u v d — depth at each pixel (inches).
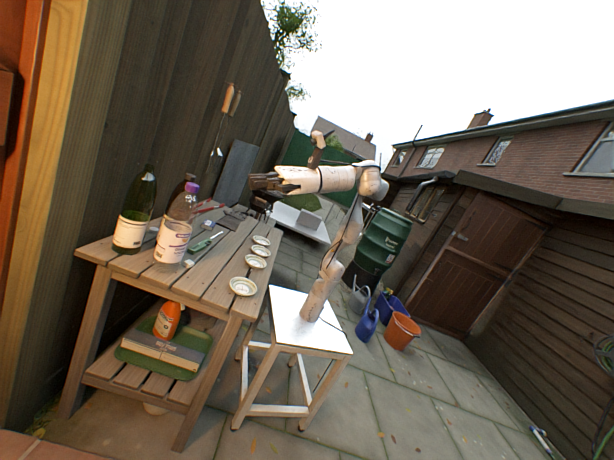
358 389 61.50
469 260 108.43
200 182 52.71
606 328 76.25
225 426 40.99
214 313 29.36
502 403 85.41
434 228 105.90
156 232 34.17
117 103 23.70
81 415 34.53
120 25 19.56
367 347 79.80
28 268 21.77
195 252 33.52
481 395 84.09
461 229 104.40
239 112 56.82
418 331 87.19
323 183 23.38
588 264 87.06
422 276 109.30
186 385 35.42
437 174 107.96
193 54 31.14
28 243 21.14
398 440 53.35
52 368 32.13
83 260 28.58
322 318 46.65
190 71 31.97
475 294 113.09
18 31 16.41
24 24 16.55
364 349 78.06
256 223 57.93
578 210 90.43
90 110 20.20
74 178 21.53
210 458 36.38
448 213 102.81
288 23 294.44
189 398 34.04
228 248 39.72
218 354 30.81
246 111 61.03
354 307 98.37
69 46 17.24
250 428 42.39
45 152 19.14
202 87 37.09
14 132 18.24
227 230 46.30
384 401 61.76
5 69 15.97
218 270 32.62
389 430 54.63
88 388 37.62
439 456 54.36
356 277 117.60
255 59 52.75
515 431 74.49
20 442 26.06
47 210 20.50
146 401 33.12
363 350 77.34
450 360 97.00
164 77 28.00
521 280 105.54
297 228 143.46
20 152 18.63
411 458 50.87
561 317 87.56
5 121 17.09
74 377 31.55
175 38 27.03
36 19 16.38
